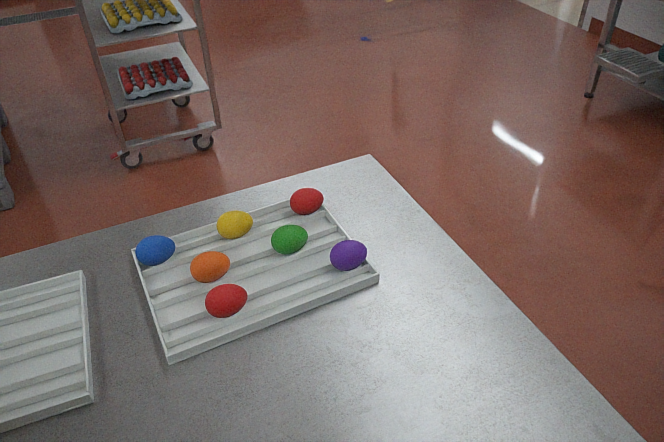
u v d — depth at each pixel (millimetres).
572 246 2110
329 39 3758
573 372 660
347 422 618
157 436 611
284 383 659
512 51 3522
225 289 705
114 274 809
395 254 826
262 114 2976
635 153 2588
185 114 2999
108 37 2228
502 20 3941
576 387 644
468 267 800
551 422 611
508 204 2319
